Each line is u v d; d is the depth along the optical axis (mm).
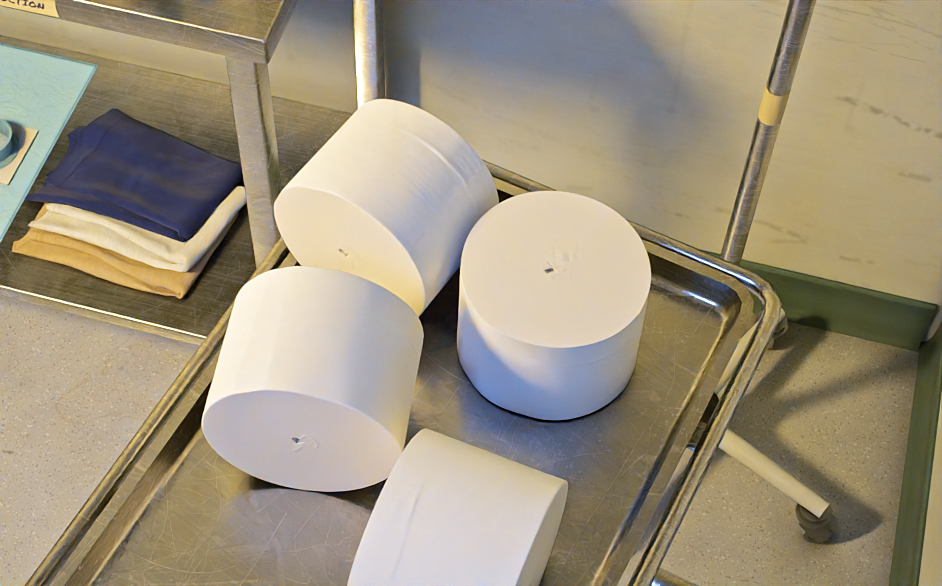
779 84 1560
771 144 1638
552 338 1042
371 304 1024
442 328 1161
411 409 1122
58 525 2105
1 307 2301
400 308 1041
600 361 1065
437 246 1083
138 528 1064
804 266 2233
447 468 951
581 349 1043
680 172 2142
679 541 2113
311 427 1007
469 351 1108
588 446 1108
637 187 2192
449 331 1160
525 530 925
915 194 2050
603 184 2207
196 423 1102
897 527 2129
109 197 2053
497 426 1115
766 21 1877
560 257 1080
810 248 2197
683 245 1188
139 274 2009
